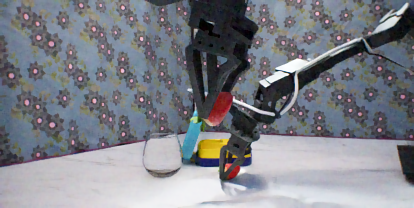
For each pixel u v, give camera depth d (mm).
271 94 630
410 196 531
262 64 1504
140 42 1311
